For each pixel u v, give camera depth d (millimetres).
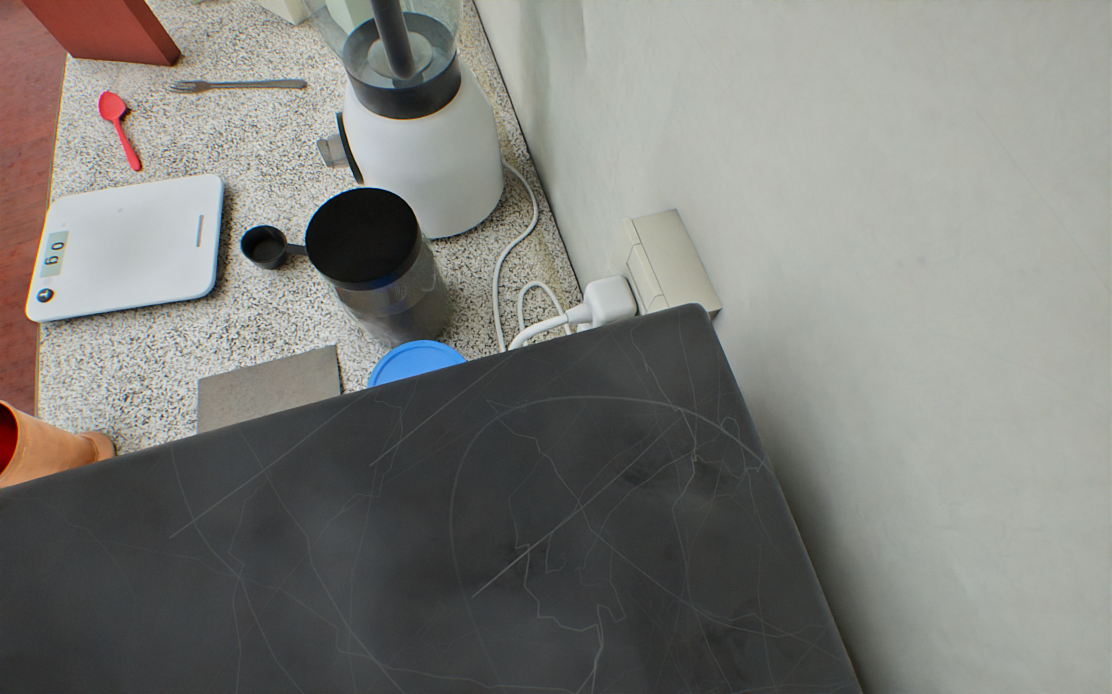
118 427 443
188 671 115
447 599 127
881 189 133
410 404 143
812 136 152
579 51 331
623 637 127
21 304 1387
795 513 228
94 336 470
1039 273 99
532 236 550
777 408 219
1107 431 93
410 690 119
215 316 488
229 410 452
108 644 115
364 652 121
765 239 192
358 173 459
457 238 542
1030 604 120
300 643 120
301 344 487
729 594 133
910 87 115
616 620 129
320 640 121
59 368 456
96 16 524
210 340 480
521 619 127
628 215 332
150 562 123
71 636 115
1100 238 86
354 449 138
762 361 220
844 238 152
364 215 371
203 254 491
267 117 578
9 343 1344
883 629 185
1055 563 111
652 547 136
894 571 170
